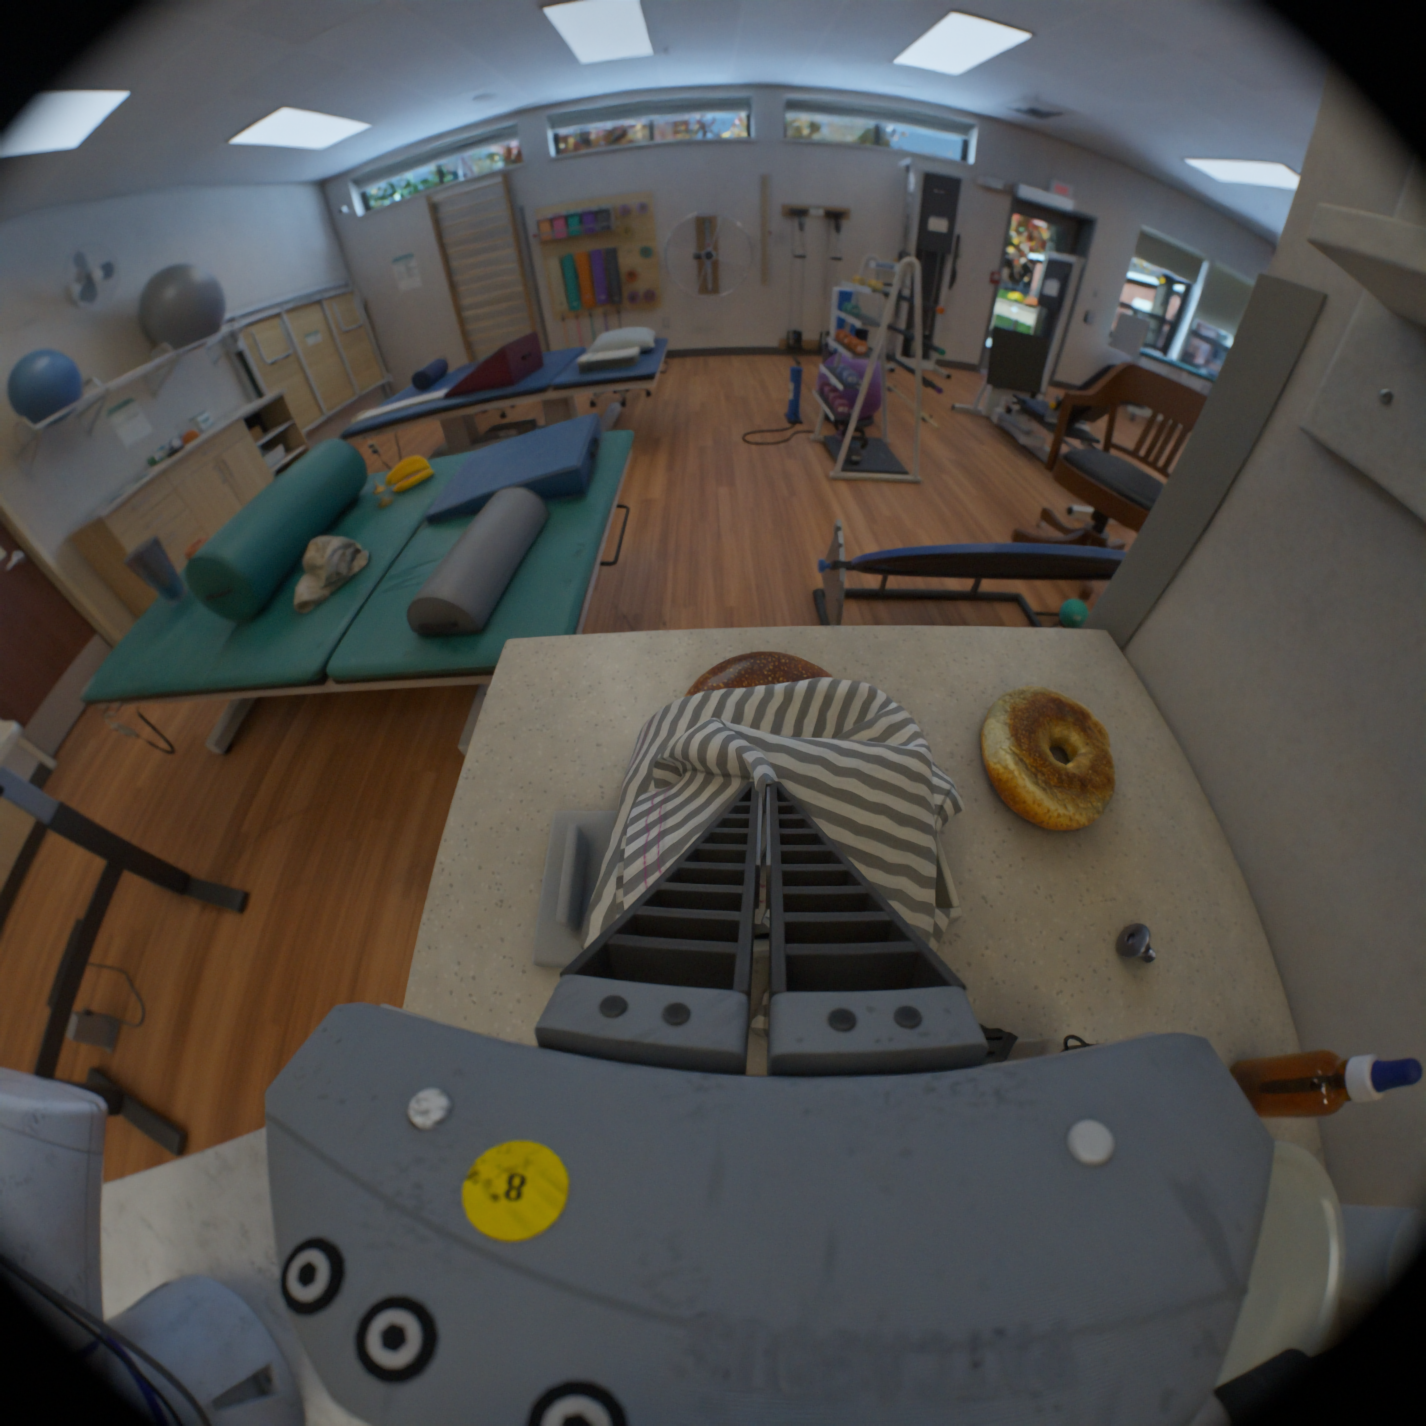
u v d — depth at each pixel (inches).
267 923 39.55
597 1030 2.39
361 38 31.35
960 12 35.19
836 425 101.67
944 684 11.87
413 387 109.67
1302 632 6.13
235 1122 25.44
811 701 9.86
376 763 53.34
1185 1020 5.93
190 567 32.52
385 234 122.12
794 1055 2.20
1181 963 6.67
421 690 60.86
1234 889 7.32
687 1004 2.60
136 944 35.23
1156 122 47.92
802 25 51.61
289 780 51.94
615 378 86.62
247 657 35.67
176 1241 5.24
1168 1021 6.02
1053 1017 6.66
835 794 7.75
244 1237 6.28
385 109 64.04
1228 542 7.96
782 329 170.20
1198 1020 5.84
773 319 166.80
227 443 85.95
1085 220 111.98
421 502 51.87
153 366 63.23
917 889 7.00
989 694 11.59
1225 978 6.18
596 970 3.11
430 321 157.02
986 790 9.85
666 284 155.05
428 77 55.47
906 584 70.04
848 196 122.63
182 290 56.22
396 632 35.52
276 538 39.41
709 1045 2.28
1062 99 58.17
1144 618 11.44
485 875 9.21
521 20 42.19
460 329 158.73
